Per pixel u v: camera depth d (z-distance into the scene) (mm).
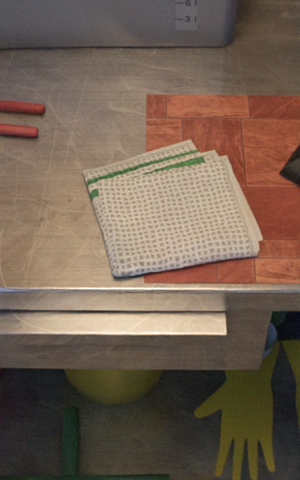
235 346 1134
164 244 1035
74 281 1038
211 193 1076
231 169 1097
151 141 1156
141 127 1173
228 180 1089
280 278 1027
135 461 1651
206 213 1059
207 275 1034
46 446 1675
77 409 1694
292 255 1045
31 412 1717
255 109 1183
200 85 1215
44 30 1239
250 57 1245
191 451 1658
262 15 1297
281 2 1314
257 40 1265
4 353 1166
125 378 1611
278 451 1650
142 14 1210
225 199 1070
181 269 1040
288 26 1282
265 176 1116
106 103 1201
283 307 1049
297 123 1166
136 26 1228
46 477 1609
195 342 1063
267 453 1646
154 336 1055
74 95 1212
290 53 1248
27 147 1160
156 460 1650
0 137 1172
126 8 1202
